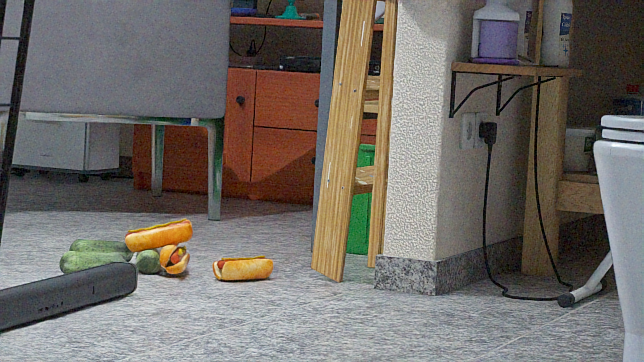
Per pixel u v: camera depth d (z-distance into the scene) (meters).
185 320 3.049
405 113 3.547
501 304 3.468
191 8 4.677
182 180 5.578
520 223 4.122
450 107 3.543
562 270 4.088
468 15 3.612
